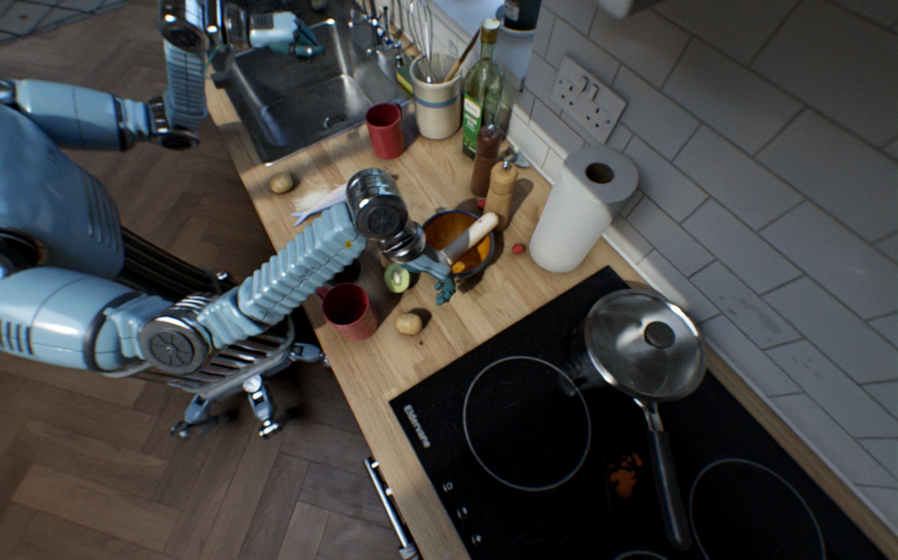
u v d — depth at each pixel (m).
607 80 0.554
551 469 0.557
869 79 0.323
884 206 0.355
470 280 0.709
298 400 1.499
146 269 0.796
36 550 1.307
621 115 0.560
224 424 1.470
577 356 0.594
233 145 0.895
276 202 0.812
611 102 0.557
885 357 0.418
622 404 0.594
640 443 0.568
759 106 0.403
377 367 0.642
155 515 1.340
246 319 0.449
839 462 0.535
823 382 0.496
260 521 1.318
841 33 0.323
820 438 0.542
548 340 0.645
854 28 0.315
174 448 1.438
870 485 0.511
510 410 0.596
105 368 0.466
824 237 0.411
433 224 0.700
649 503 0.533
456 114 0.832
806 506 0.524
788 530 0.512
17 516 1.356
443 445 0.577
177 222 1.923
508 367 0.627
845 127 0.351
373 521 1.305
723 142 0.454
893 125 0.324
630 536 0.517
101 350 0.447
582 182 0.517
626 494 0.539
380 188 0.392
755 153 0.429
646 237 0.644
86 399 1.535
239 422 1.471
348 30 1.081
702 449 0.561
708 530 0.516
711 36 0.410
